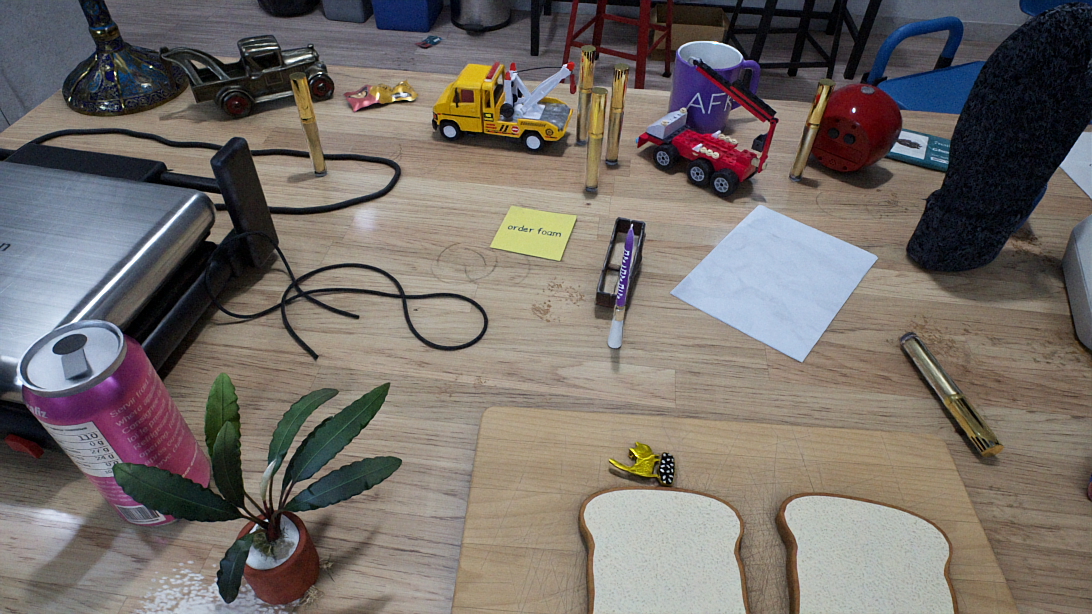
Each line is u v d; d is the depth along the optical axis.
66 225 0.553
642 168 0.820
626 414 0.533
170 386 0.573
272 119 0.891
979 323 0.640
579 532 0.461
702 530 0.450
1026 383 0.588
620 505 0.462
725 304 0.652
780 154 0.847
